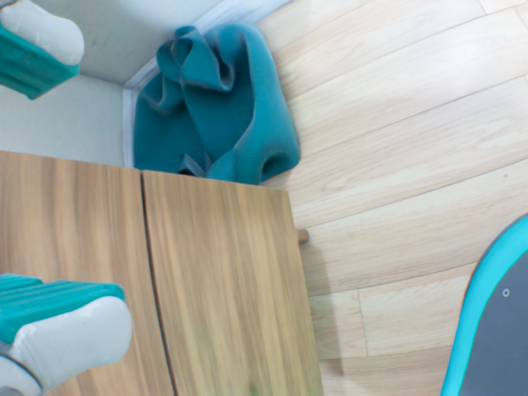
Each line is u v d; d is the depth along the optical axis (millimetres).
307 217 649
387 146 560
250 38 650
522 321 204
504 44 422
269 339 393
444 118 498
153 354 271
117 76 879
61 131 741
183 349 297
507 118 427
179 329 301
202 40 714
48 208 235
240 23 679
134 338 262
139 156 875
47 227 230
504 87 429
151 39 768
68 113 766
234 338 351
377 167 570
